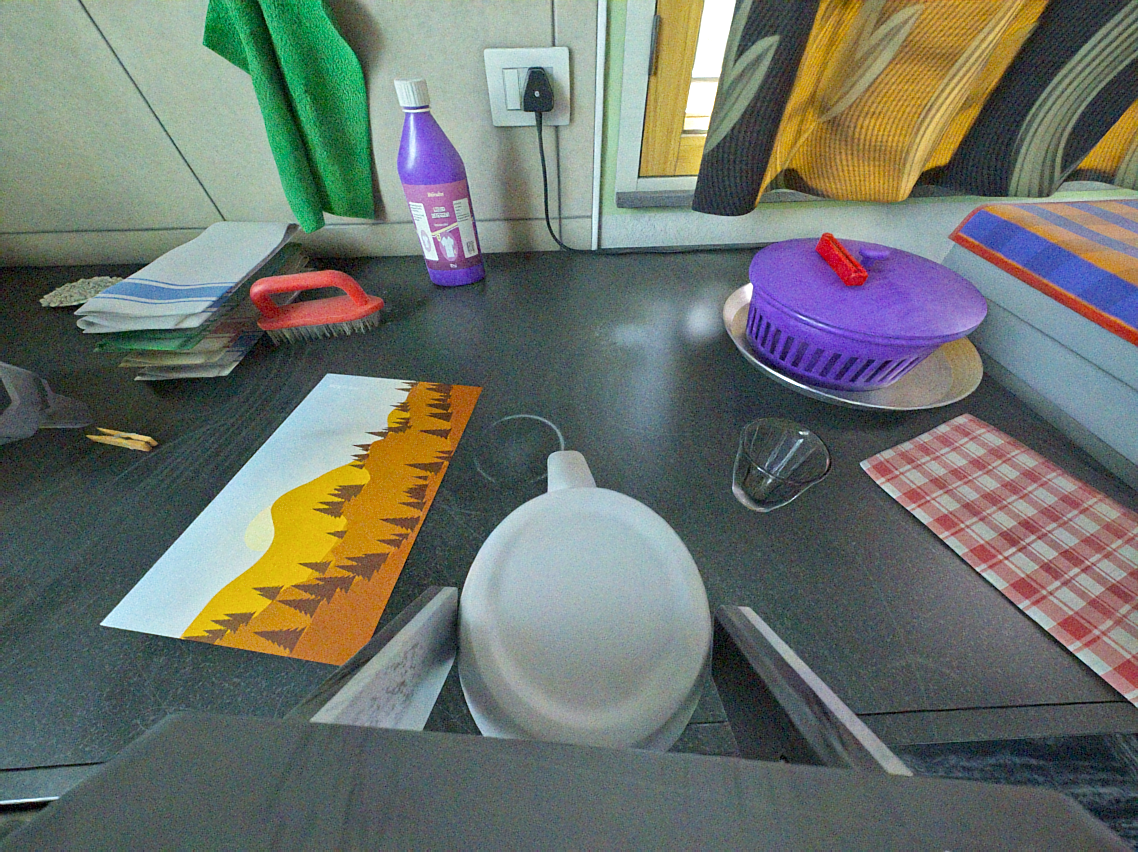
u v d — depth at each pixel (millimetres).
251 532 334
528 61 527
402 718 74
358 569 310
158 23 493
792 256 451
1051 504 336
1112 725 238
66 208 642
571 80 550
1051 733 235
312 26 495
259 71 488
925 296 381
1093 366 437
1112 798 786
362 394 456
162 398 457
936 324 364
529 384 465
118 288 454
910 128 517
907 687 252
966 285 413
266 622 284
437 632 89
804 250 458
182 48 510
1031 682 253
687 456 386
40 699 255
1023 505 336
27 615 291
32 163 595
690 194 649
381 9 491
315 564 313
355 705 58
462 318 571
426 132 491
